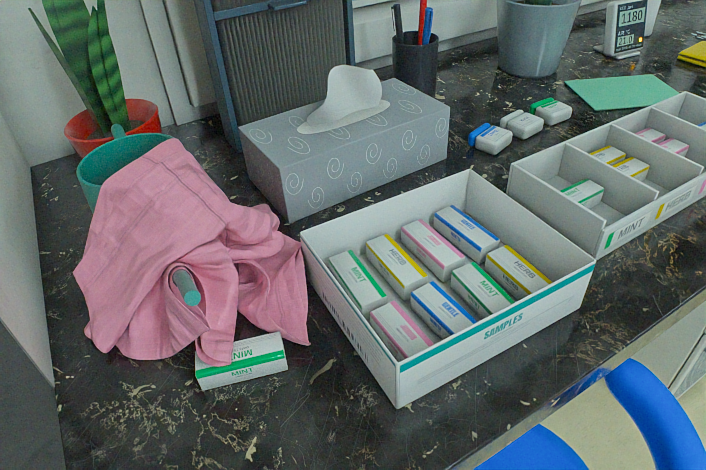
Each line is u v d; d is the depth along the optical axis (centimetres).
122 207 41.4
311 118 57.2
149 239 42.0
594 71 86.1
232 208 44.0
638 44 90.7
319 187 56.1
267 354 39.9
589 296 45.9
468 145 68.1
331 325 44.8
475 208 54.2
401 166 61.7
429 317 42.7
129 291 41.5
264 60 65.8
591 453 134.6
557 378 39.4
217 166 67.0
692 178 54.2
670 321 45.2
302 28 65.0
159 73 72.4
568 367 40.1
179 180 42.2
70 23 51.8
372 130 57.1
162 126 77.0
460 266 47.6
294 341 42.2
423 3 73.6
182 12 66.6
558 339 42.3
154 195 41.0
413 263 46.8
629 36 88.9
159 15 67.1
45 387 40.2
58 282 50.7
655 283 46.7
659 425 65.4
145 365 42.2
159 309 44.0
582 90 79.2
